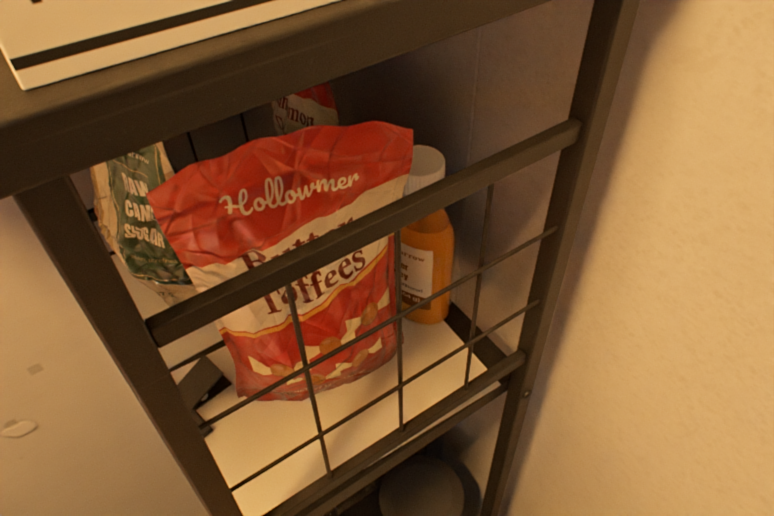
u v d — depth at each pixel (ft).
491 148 1.641
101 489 3.155
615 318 1.513
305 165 1.228
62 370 2.538
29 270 2.179
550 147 1.049
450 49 1.605
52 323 2.370
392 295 1.635
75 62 0.529
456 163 1.819
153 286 1.835
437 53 1.661
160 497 3.509
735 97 1.013
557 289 1.403
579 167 1.125
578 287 1.584
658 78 1.120
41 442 2.713
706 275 1.221
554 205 1.227
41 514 3.001
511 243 1.757
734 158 1.062
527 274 1.756
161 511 3.603
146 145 0.579
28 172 0.528
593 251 1.475
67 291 2.323
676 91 1.100
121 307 0.701
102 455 3.001
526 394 1.709
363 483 1.561
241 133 2.350
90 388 2.689
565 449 2.012
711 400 1.358
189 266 1.319
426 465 2.621
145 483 3.345
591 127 1.063
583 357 1.700
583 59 1.005
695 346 1.329
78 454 2.898
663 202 1.233
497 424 2.381
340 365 1.556
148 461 3.243
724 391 1.314
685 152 1.139
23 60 0.506
